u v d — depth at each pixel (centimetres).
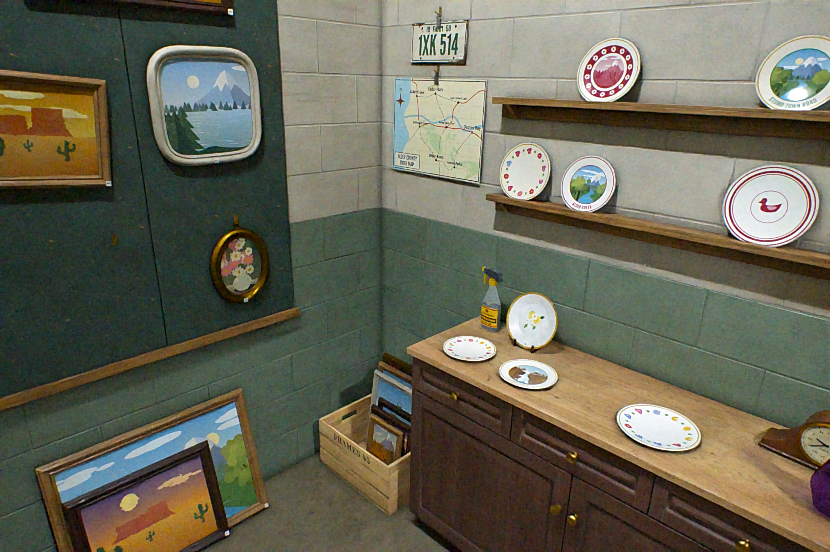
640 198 179.7
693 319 176.5
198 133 194.2
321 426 264.6
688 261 173.5
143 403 207.8
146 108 181.2
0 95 151.7
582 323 205.6
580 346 208.5
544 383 182.7
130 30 172.3
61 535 188.9
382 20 242.0
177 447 217.9
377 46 244.2
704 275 171.1
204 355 221.2
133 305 194.3
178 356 213.2
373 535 230.9
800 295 154.2
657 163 173.4
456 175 230.6
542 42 191.4
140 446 208.4
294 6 211.3
